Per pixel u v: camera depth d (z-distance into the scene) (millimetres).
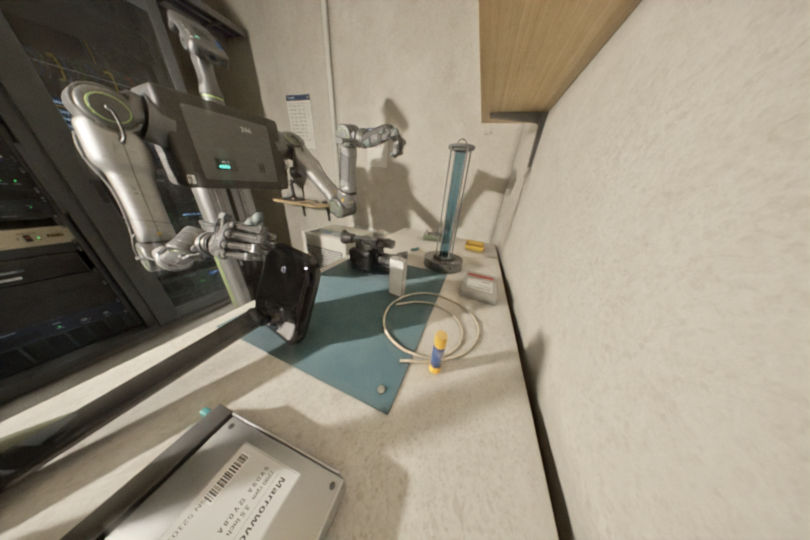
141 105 530
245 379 275
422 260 766
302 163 892
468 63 1165
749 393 98
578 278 266
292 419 236
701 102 156
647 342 154
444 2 1103
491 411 266
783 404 88
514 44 369
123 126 515
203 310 1510
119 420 220
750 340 102
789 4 117
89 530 139
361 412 250
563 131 462
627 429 154
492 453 223
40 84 803
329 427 232
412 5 1158
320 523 153
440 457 216
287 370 293
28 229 889
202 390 257
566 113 470
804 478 79
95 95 469
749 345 102
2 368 902
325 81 1511
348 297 481
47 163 860
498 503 188
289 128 1790
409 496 187
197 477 169
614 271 205
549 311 325
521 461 219
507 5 294
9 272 852
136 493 157
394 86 1353
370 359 322
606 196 247
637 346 162
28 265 902
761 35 127
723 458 102
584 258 263
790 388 87
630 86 250
